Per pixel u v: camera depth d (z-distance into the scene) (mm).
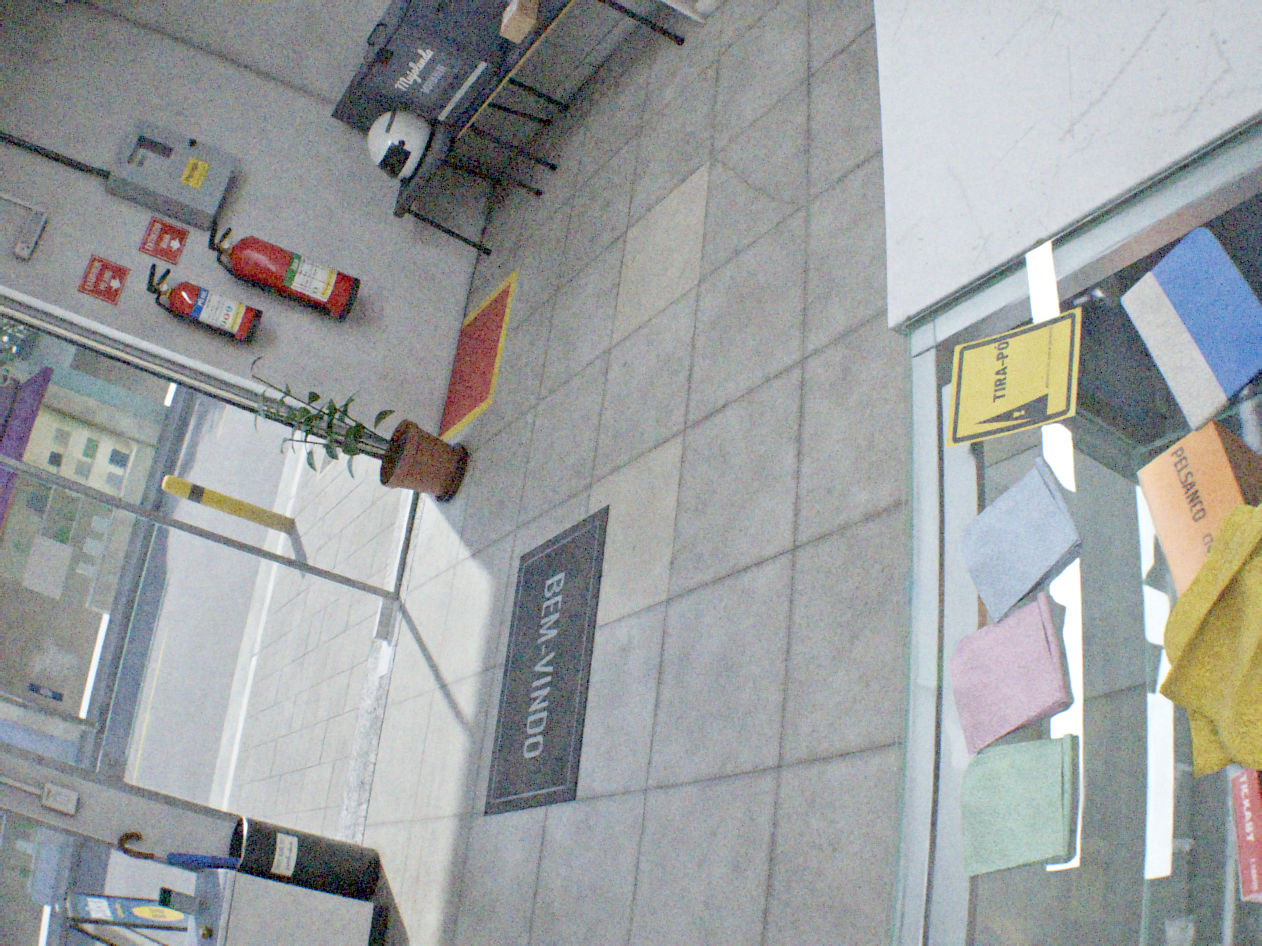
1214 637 386
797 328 2545
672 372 2995
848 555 2125
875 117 2544
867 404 2230
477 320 4617
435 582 4005
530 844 2781
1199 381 450
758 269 2786
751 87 3168
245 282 4287
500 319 4366
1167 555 559
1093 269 558
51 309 3830
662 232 3351
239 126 4493
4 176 3824
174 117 4331
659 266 3288
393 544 4571
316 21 4334
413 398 4538
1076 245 563
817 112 2789
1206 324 456
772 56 3118
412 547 4346
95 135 4101
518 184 4443
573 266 3887
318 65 4573
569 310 3778
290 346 4309
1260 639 347
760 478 2473
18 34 4014
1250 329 432
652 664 2590
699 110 3428
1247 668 350
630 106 3964
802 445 2378
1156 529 571
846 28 2799
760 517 2422
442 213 4922
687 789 2301
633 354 3237
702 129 3360
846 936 1754
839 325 2405
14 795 3177
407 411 4503
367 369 4465
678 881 2208
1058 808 440
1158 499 576
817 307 2502
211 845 3503
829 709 2016
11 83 3941
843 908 1788
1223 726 361
